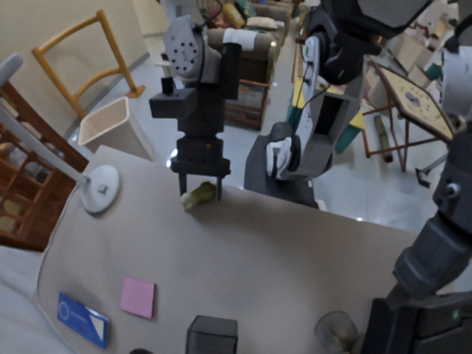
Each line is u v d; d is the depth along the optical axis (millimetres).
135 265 288
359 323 220
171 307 253
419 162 1316
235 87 245
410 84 1027
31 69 736
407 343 104
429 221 94
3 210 278
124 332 212
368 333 193
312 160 525
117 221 331
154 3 2192
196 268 294
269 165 905
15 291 167
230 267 297
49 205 506
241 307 258
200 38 187
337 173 1242
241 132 1427
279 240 322
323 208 905
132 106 1641
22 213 914
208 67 224
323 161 523
